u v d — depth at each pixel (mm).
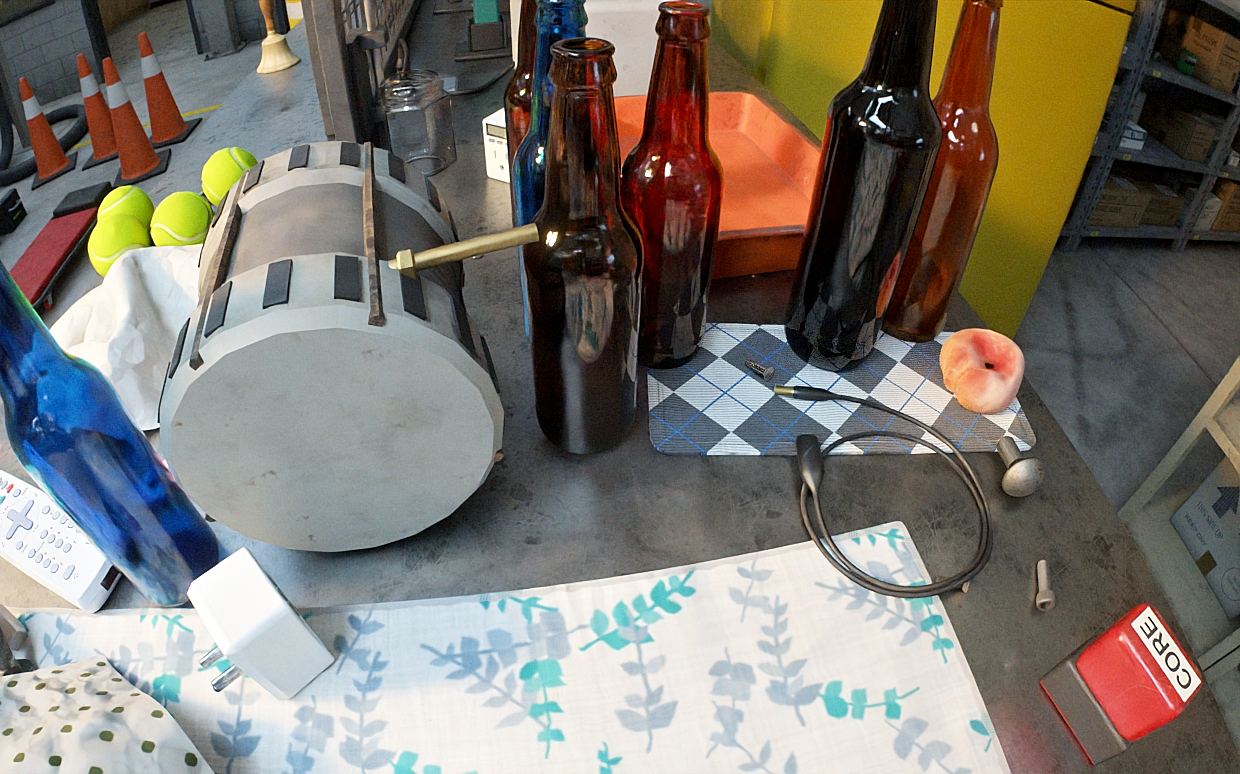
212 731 255
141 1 7374
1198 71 1891
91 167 3015
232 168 566
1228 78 1823
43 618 281
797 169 629
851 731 270
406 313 250
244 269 261
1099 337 1976
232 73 4036
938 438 397
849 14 935
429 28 1096
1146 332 2015
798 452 380
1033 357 1885
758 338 465
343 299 237
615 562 341
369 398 262
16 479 328
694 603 322
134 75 4501
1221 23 1994
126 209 528
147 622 292
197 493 264
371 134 730
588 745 269
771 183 635
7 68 3066
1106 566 325
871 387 432
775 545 349
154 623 293
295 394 247
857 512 363
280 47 955
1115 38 945
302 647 263
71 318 423
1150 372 1850
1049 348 1920
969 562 336
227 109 846
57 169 3000
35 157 2887
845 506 366
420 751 262
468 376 272
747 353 453
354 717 271
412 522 327
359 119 642
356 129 626
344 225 286
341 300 236
